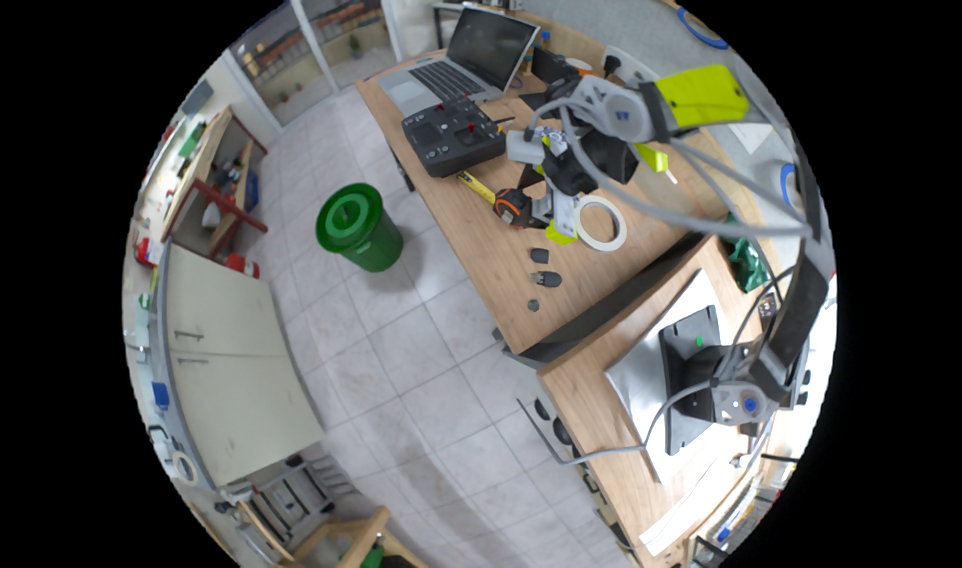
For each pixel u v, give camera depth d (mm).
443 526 940
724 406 146
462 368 1090
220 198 701
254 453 469
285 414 775
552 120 452
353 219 812
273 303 1141
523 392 1070
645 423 228
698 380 195
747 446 206
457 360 1096
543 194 416
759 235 57
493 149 395
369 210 823
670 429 218
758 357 97
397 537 913
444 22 1087
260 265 1188
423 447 1028
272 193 1282
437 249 1178
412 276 1158
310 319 1129
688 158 112
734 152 225
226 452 335
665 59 205
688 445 209
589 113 167
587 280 391
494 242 402
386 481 990
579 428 241
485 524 943
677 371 228
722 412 150
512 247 400
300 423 837
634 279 789
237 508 305
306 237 1206
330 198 834
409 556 737
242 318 764
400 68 510
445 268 1162
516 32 297
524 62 507
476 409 1059
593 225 407
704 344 232
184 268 407
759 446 191
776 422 197
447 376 1084
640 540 195
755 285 243
